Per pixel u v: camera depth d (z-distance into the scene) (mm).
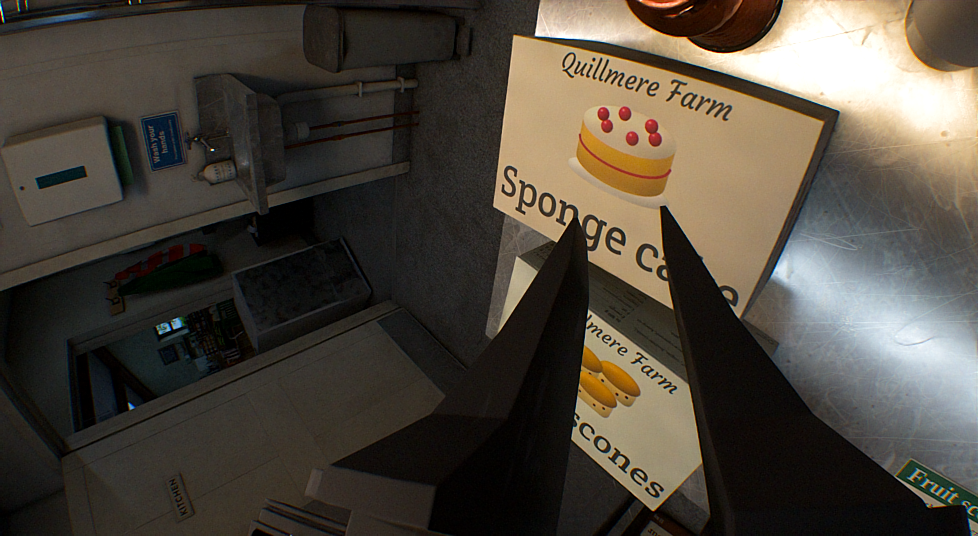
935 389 215
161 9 853
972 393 196
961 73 167
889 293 229
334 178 1938
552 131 270
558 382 95
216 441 1745
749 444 52
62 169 1037
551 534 95
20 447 1278
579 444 340
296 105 1653
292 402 2015
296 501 1612
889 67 196
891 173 212
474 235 1999
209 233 3195
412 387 2231
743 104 183
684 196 220
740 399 61
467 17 1623
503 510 73
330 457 1816
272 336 2613
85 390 6763
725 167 199
